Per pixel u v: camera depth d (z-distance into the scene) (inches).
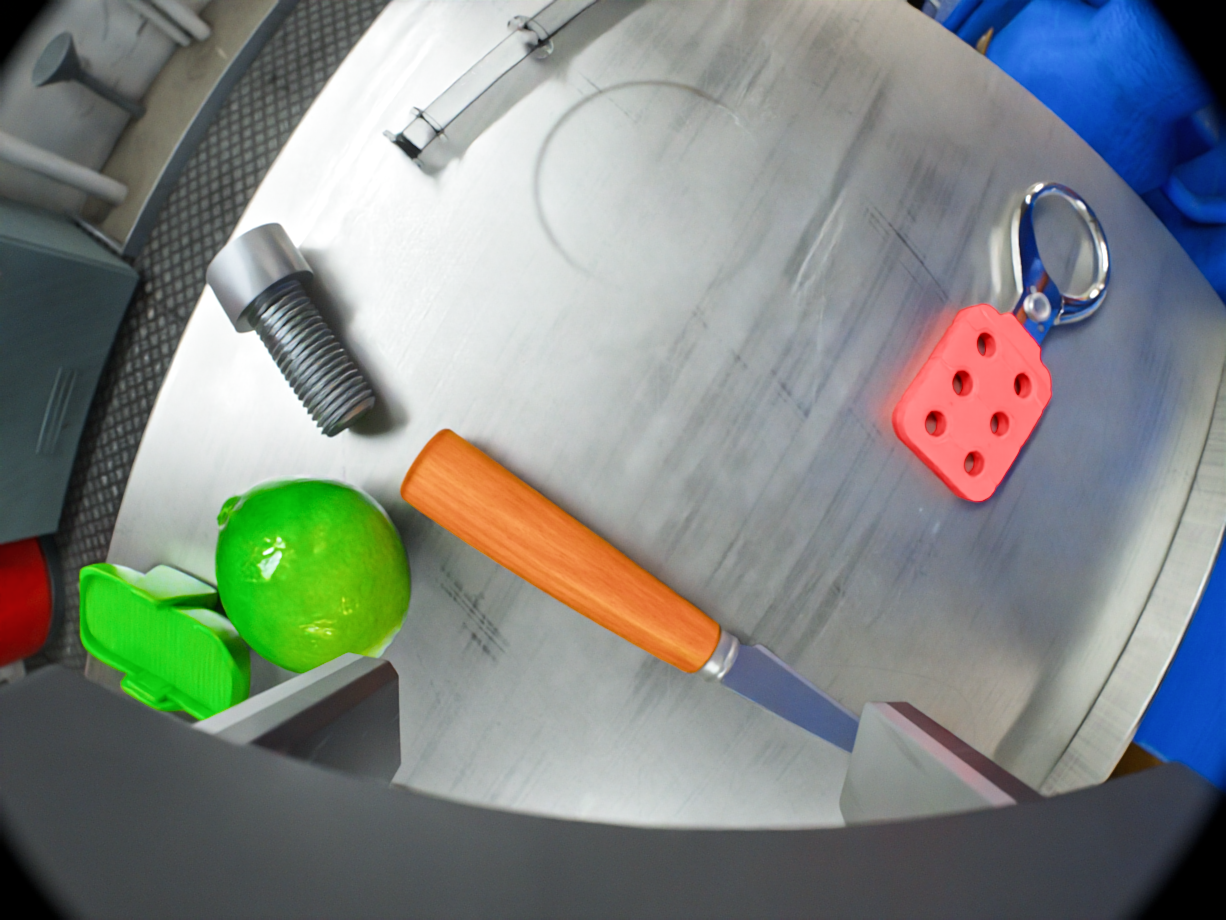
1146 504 7.35
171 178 40.62
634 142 7.38
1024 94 7.09
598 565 6.88
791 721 7.25
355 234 7.55
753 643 7.65
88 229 41.99
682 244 7.43
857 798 3.37
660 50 7.30
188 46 40.65
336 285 7.59
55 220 36.17
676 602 7.09
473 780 7.87
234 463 7.76
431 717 7.84
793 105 7.28
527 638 7.73
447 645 7.77
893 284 7.36
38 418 34.01
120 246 40.61
